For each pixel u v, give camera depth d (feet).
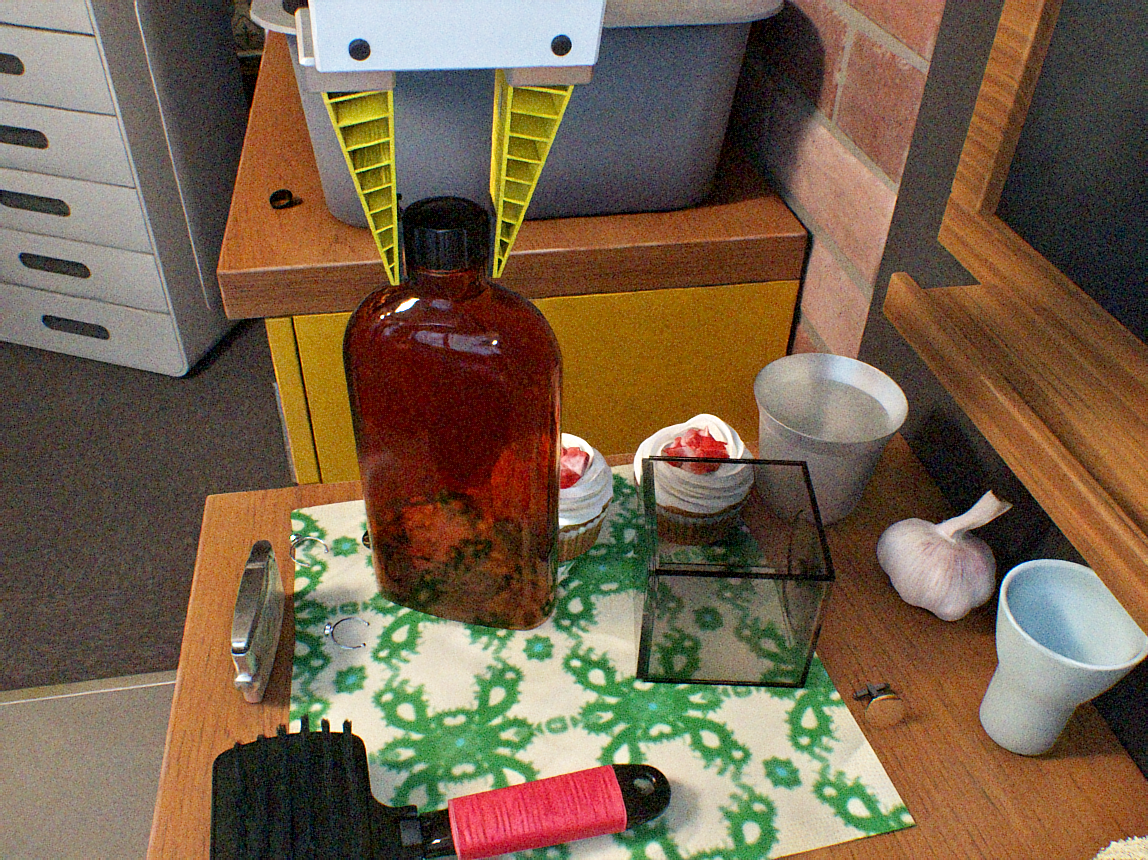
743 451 1.726
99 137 5.726
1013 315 1.434
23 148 5.942
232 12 10.267
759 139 2.671
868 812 1.338
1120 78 1.281
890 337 2.039
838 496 1.697
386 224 1.163
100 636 5.034
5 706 4.688
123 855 4.121
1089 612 1.366
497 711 1.454
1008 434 1.208
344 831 1.221
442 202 1.217
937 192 1.811
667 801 1.299
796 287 2.455
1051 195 1.437
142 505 5.813
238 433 6.371
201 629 1.567
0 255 6.556
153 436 6.326
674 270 2.360
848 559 1.724
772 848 1.295
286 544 1.721
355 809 1.178
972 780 1.385
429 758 1.389
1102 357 1.316
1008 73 1.458
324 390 2.393
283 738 1.245
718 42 2.159
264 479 6.021
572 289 2.341
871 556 1.731
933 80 1.790
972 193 1.578
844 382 1.789
